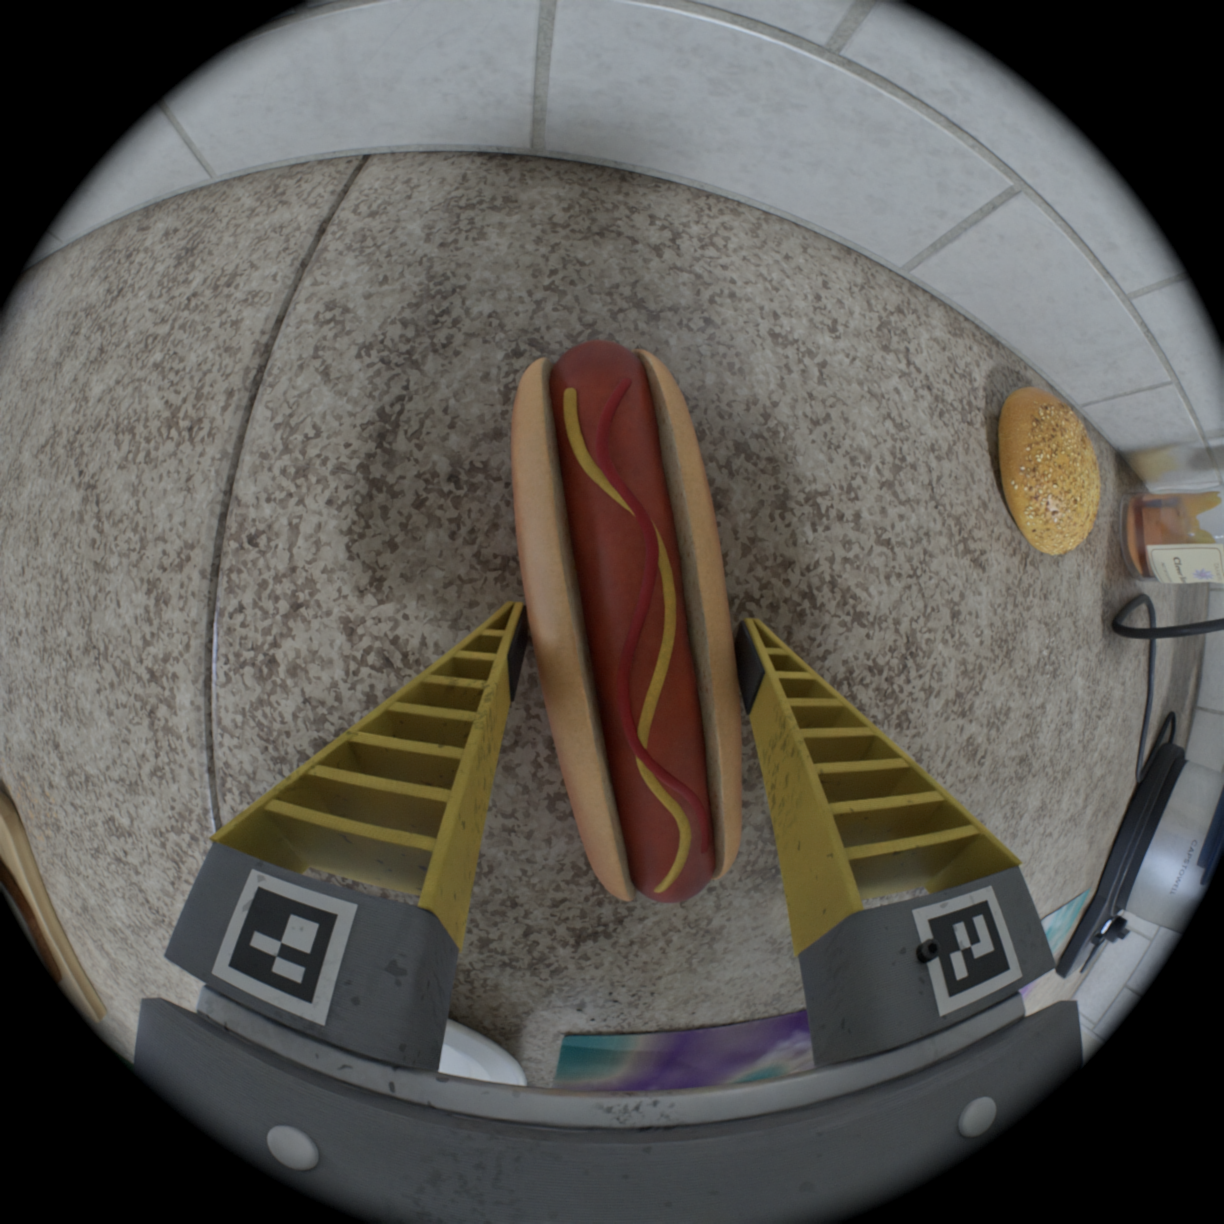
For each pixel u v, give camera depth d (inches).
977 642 6.01
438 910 2.03
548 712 4.26
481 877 5.13
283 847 2.43
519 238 4.84
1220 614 8.19
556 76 3.17
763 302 5.30
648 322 5.11
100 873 4.12
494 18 2.14
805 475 5.45
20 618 3.76
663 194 5.05
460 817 2.55
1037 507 5.24
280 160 3.96
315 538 4.72
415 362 4.78
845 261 5.46
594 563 4.07
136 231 3.68
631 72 3.04
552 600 3.95
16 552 3.69
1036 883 6.98
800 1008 5.99
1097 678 6.83
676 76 3.01
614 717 4.19
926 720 5.91
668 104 3.51
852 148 3.42
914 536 5.73
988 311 5.31
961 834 2.33
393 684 4.91
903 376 5.64
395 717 3.23
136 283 3.88
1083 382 5.45
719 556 4.29
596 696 4.42
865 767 2.95
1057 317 4.40
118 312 3.87
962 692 6.01
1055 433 4.78
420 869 2.42
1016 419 5.26
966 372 5.85
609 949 5.40
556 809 5.21
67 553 4.01
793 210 4.99
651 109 3.64
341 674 4.82
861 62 2.02
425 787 2.63
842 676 5.64
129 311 3.92
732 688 4.27
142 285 3.92
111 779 4.25
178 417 4.31
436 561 4.93
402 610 4.90
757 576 5.41
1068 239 2.81
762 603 5.44
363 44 2.16
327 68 2.39
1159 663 7.78
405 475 4.83
